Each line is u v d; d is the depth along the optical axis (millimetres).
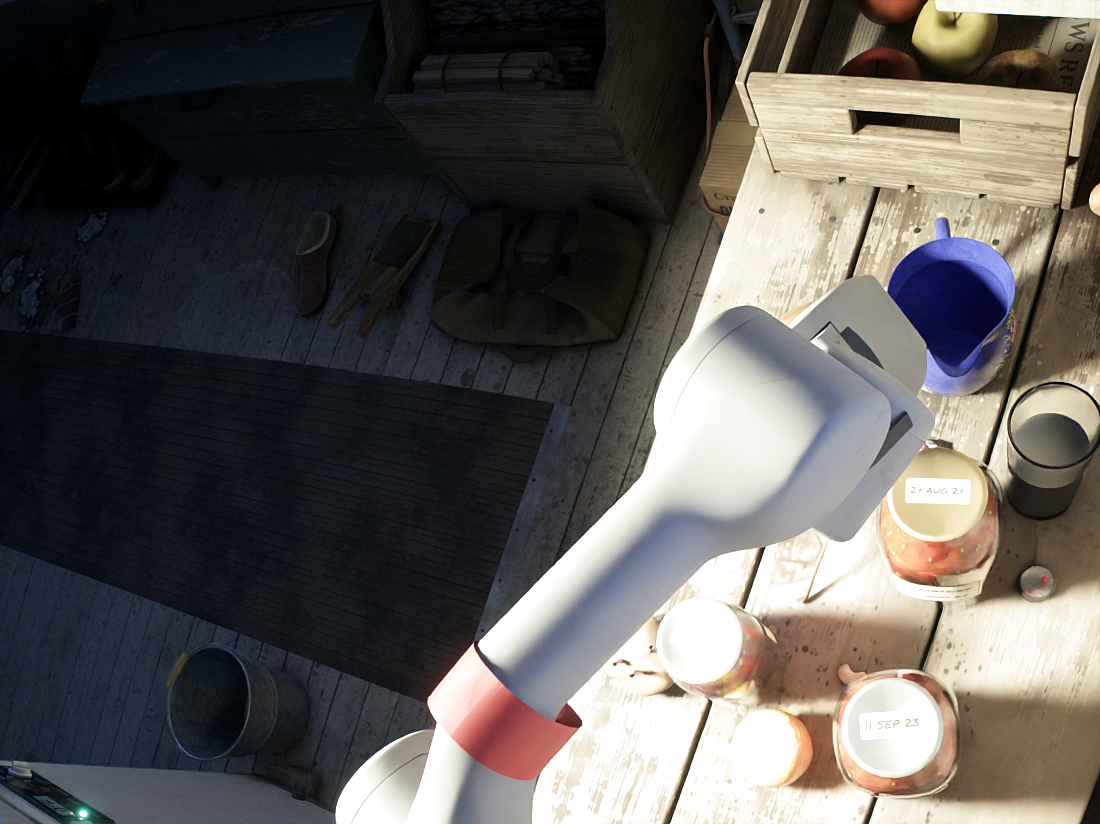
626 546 331
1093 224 689
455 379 1987
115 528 2439
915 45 707
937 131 679
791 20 722
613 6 1360
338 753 2070
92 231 2584
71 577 2516
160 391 2394
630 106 1504
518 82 1499
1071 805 690
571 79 1523
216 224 2354
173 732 1981
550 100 1470
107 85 1921
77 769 1551
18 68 2392
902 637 753
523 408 1906
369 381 2083
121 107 1996
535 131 1586
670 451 332
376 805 397
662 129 1623
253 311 2266
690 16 1558
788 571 796
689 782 827
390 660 2019
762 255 814
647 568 332
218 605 2246
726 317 321
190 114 1956
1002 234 721
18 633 2616
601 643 340
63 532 2542
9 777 1354
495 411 1937
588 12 1452
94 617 2460
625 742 854
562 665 339
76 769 1549
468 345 1977
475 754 345
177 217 2429
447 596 1963
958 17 682
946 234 649
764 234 813
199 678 2035
